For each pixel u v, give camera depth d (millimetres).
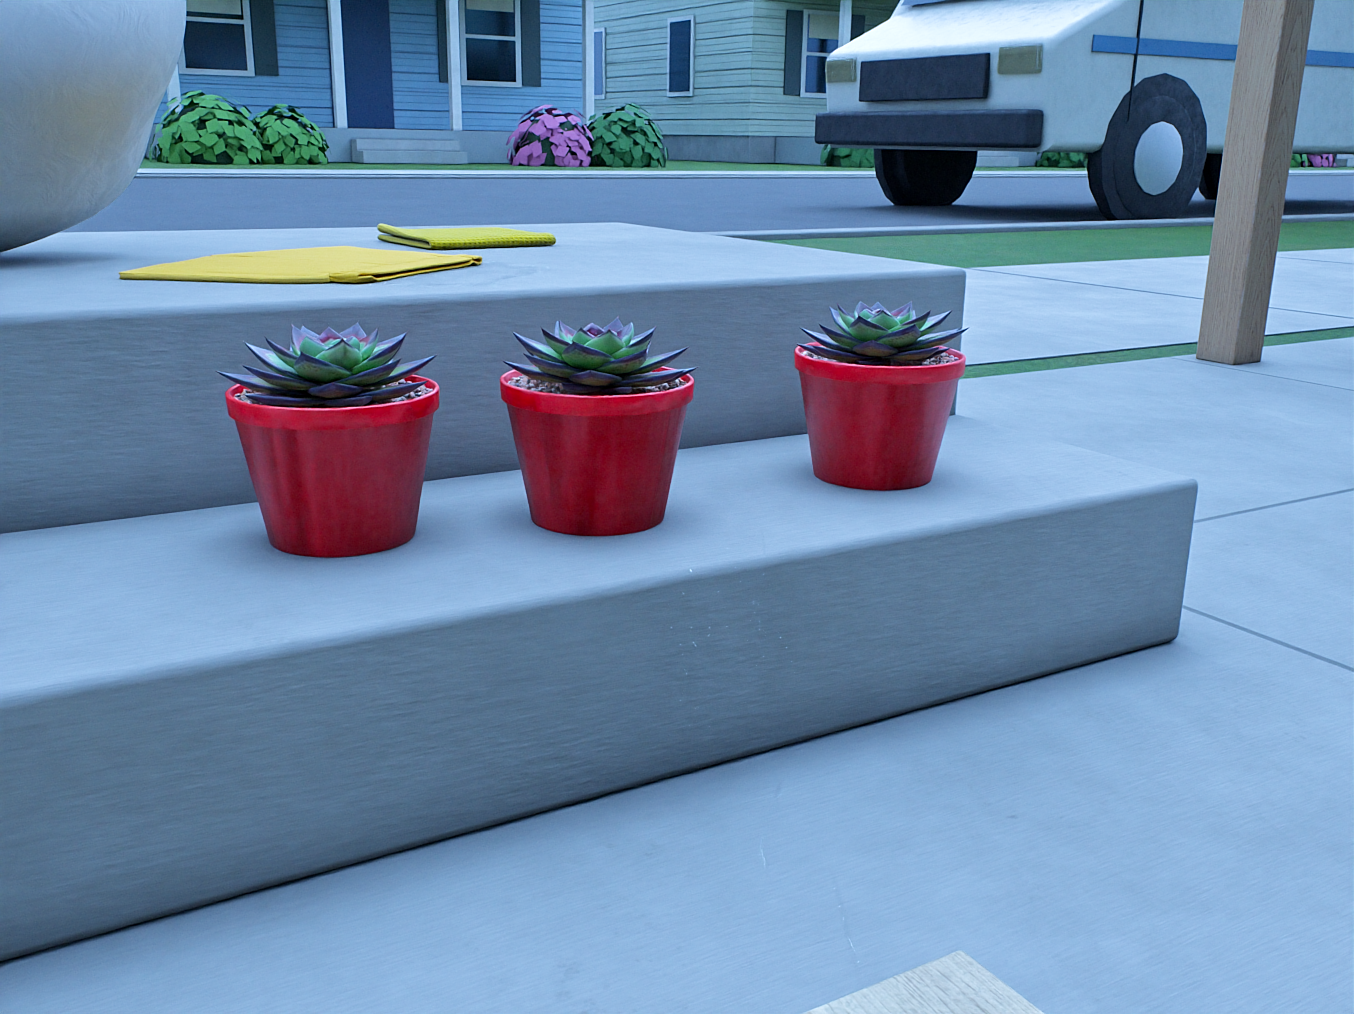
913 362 1065
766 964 676
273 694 704
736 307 1157
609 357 875
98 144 1145
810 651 902
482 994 649
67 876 671
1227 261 2532
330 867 750
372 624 731
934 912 724
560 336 910
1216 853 790
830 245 5341
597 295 1081
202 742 690
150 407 919
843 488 1033
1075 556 1024
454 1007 639
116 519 926
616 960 677
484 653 767
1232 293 2532
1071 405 2138
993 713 977
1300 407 2150
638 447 876
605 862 768
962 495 1018
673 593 828
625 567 834
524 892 736
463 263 1217
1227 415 2077
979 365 2509
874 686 944
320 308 964
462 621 754
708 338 1149
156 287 1015
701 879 752
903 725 954
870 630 928
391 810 760
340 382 832
